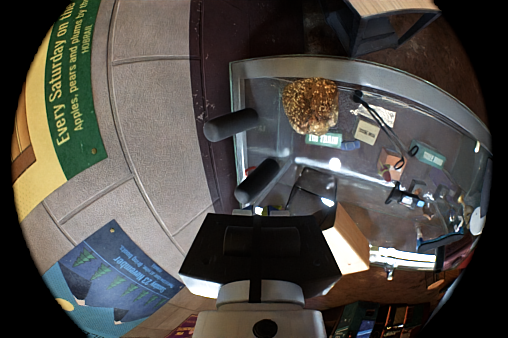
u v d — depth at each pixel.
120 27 0.092
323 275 0.078
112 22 0.073
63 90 0.055
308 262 0.093
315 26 0.725
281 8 0.455
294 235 0.109
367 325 0.886
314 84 0.206
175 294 0.324
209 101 0.324
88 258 0.102
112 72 0.123
